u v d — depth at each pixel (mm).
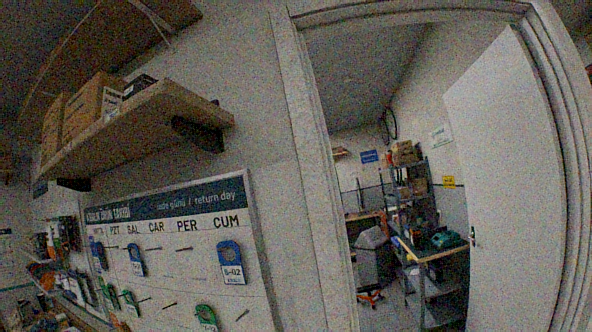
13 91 723
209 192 520
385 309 2030
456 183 1524
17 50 496
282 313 474
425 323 1398
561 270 333
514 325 528
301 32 561
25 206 1025
